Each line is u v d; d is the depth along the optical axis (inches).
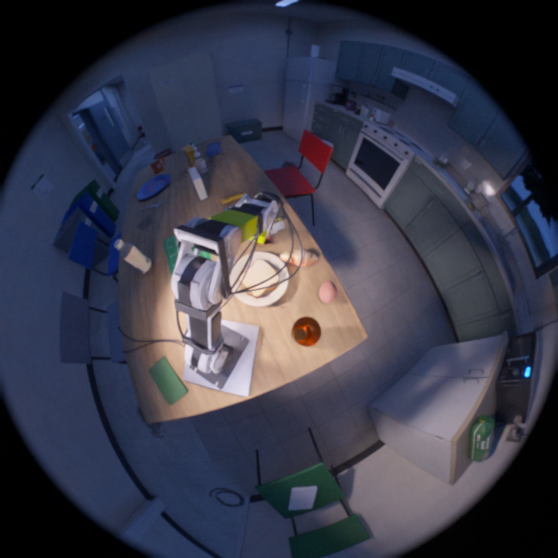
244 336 19.35
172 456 32.59
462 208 28.18
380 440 35.25
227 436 37.57
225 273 8.97
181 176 31.21
